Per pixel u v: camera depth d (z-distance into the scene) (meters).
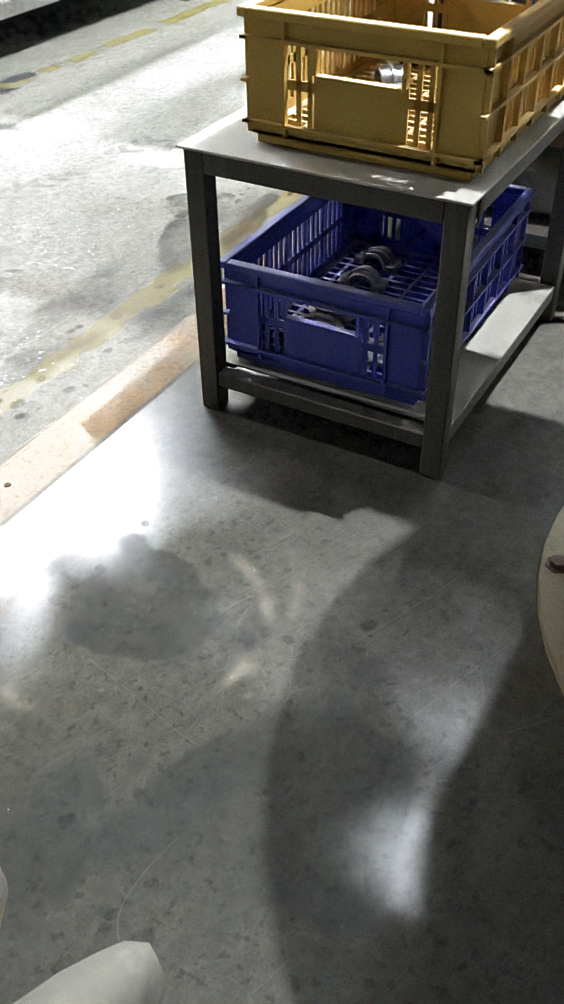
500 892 0.882
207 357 1.429
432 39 1.049
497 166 1.170
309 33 1.125
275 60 1.165
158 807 0.953
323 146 1.204
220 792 0.965
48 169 2.251
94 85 2.737
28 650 1.112
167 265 1.857
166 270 1.846
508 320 1.546
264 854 0.913
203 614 1.153
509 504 1.304
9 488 1.333
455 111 1.092
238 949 0.844
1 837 0.930
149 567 1.216
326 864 0.905
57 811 0.951
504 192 1.565
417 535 1.258
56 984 0.727
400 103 1.119
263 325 1.510
